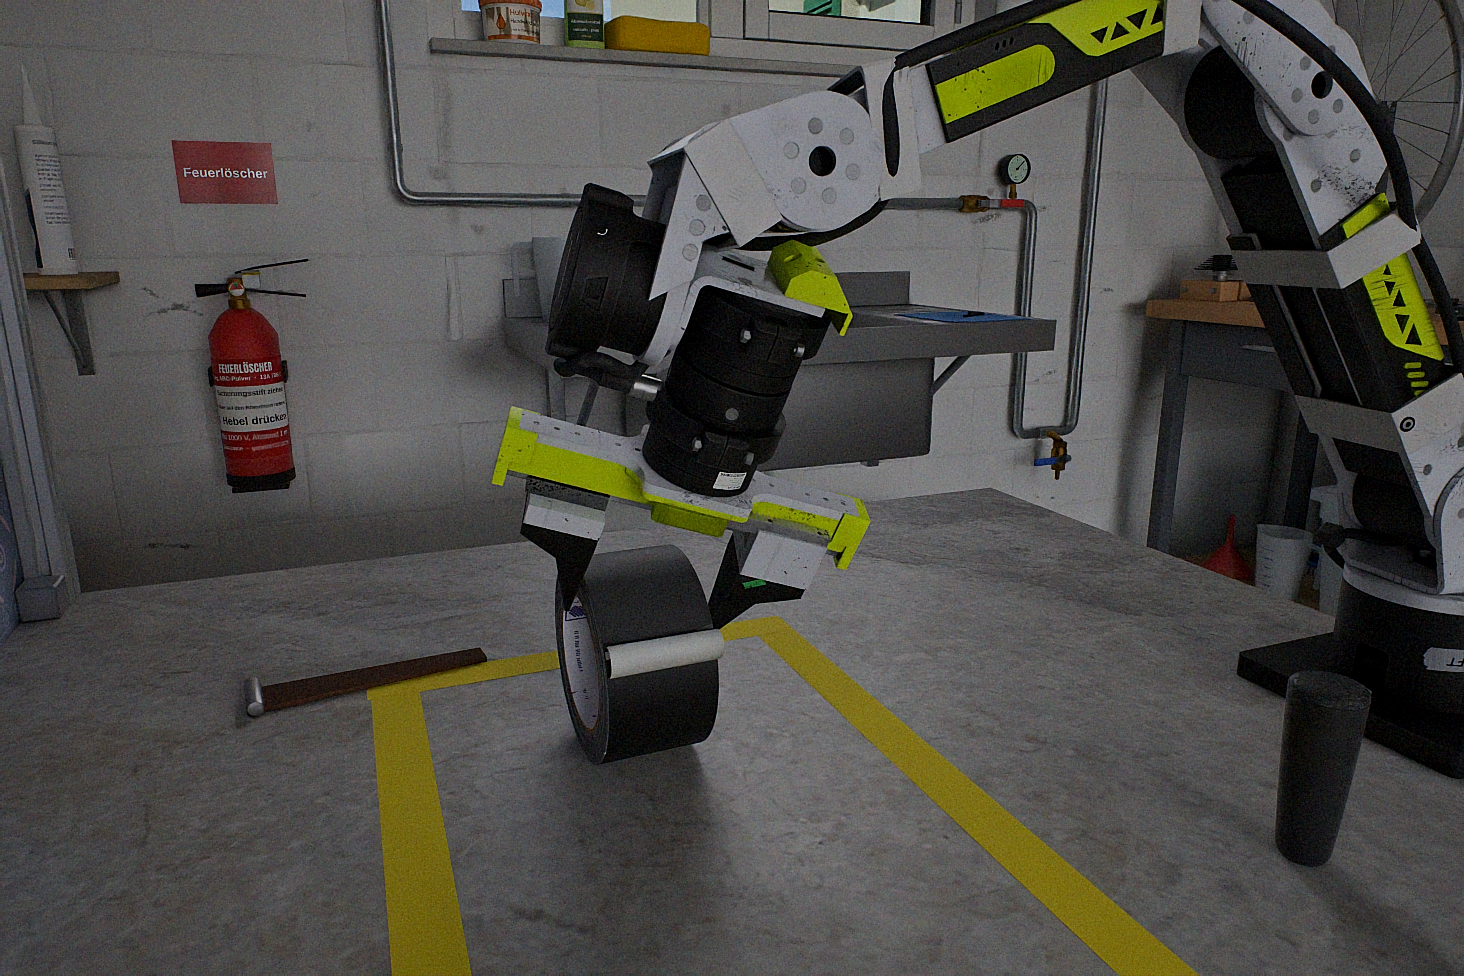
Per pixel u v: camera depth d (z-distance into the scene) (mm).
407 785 518
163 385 1681
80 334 1611
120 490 1694
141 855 460
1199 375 2251
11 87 1510
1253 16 429
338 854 460
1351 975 382
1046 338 1734
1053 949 397
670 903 425
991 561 870
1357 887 434
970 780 520
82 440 1655
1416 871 444
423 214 1773
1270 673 618
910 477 2303
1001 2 2102
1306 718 427
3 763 542
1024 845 464
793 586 497
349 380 1790
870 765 536
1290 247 498
